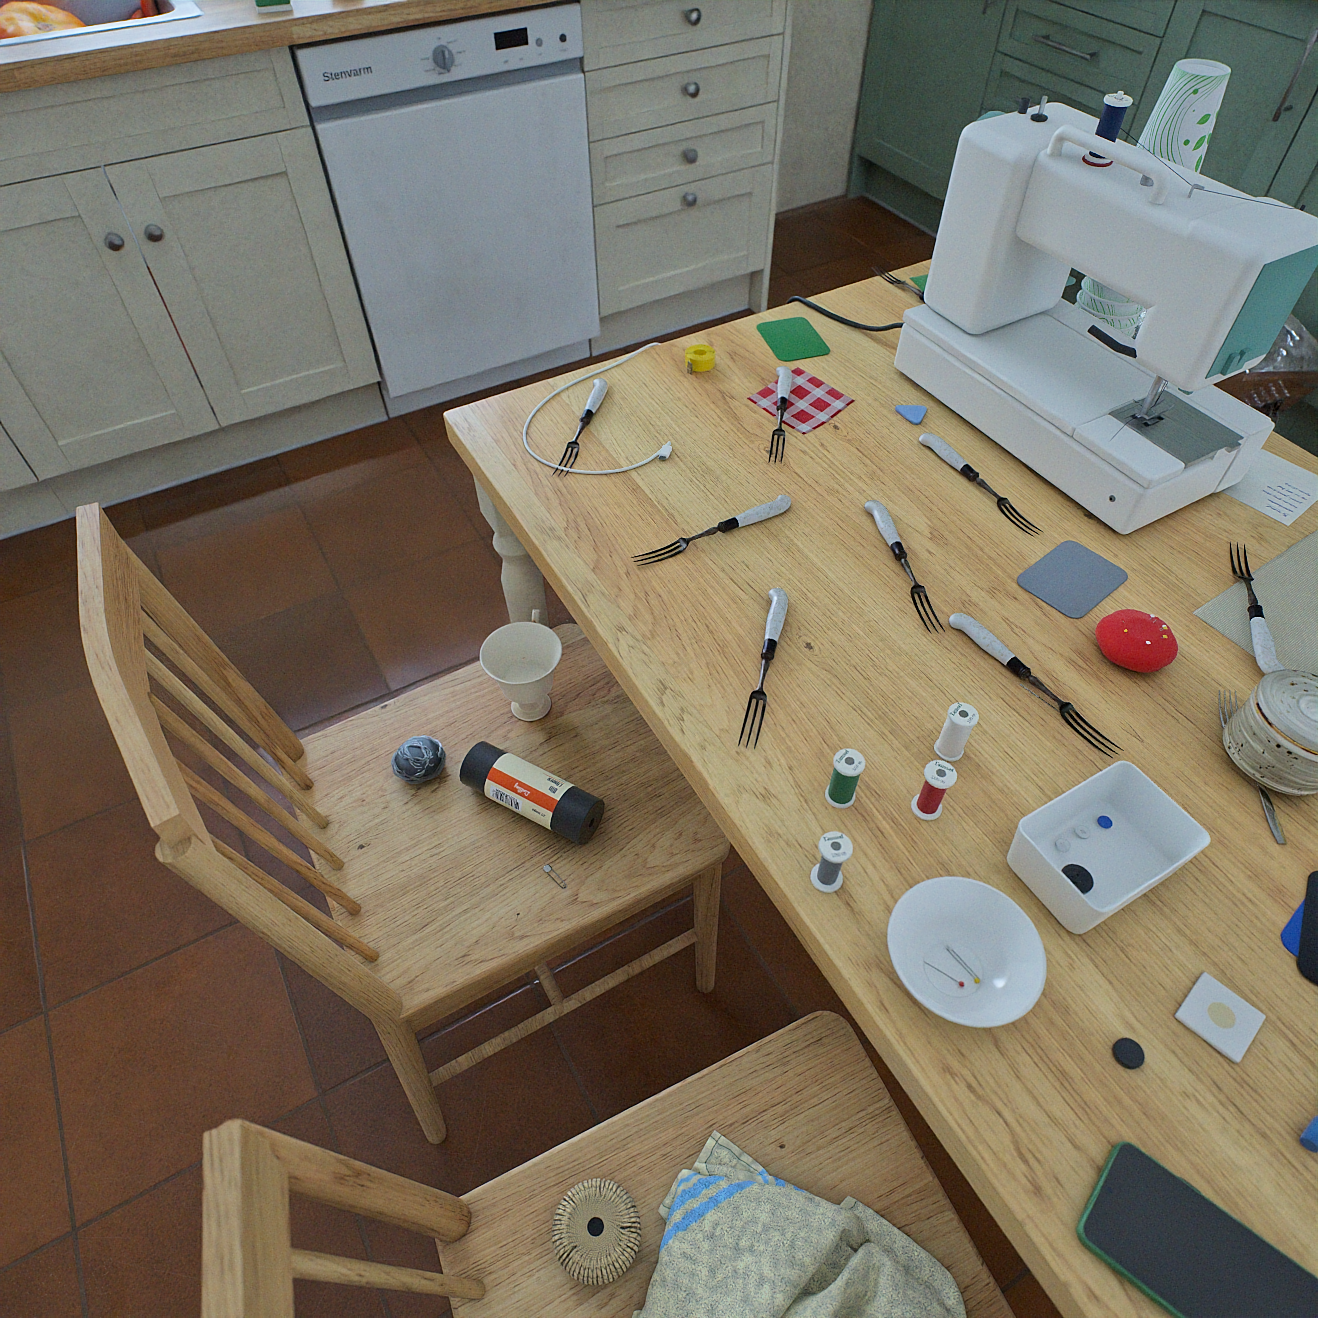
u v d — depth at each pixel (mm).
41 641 1867
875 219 3112
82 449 1968
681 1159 839
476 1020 1366
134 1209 1207
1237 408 958
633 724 1162
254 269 1907
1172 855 699
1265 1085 603
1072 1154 577
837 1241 745
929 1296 731
